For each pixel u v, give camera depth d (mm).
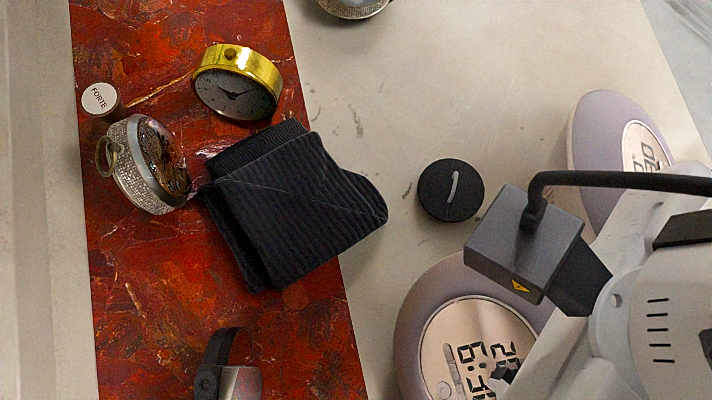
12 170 424
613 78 504
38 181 460
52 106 494
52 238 458
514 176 475
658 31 1556
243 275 430
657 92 500
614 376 229
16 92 455
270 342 430
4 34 459
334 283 444
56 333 435
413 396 384
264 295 441
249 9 522
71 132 487
